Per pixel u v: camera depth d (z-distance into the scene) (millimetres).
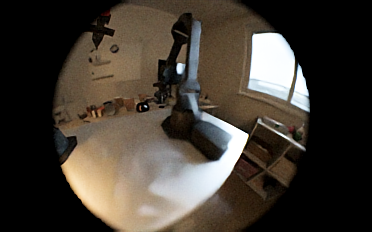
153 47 694
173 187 94
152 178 105
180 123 232
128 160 128
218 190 477
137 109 465
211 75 1107
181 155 166
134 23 366
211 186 94
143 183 91
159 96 465
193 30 127
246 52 513
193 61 181
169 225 192
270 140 428
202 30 789
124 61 592
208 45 920
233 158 149
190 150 182
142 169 117
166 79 389
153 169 123
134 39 511
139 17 334
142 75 825
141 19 367
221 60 840
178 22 118
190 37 138
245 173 509
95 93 543
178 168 132
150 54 731
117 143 164
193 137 206
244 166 539
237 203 290
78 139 108
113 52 431
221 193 440
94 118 324
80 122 239
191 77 207
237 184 483
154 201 66
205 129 189
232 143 204
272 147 393
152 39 621
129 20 304
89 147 110
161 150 174
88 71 364
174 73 821
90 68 358
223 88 971
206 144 164
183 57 973
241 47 496
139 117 335
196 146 185
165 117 358
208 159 147
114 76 608
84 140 120
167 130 245
